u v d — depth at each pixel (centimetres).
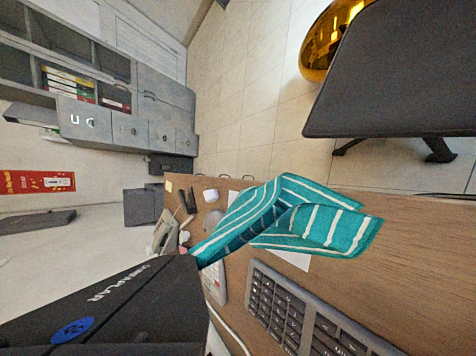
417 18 24.9
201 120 181.1
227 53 134.2
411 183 51.7
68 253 70.2
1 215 115.8
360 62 31.3
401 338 11.1
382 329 11.9
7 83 91.0
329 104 36.3
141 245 80.8
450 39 22.9
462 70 22.0
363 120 31.0
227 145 139.3
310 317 15.3
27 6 91.7
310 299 15.5
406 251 10.8
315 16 74.5
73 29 106.3
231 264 28.6
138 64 138.3
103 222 111.5
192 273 6.8
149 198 103.6
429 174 48.7
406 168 52.5
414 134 26.6
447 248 9.4
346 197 13.5
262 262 21.8
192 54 195.5
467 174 43.3
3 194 118.7
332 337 13.5
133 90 138.9
